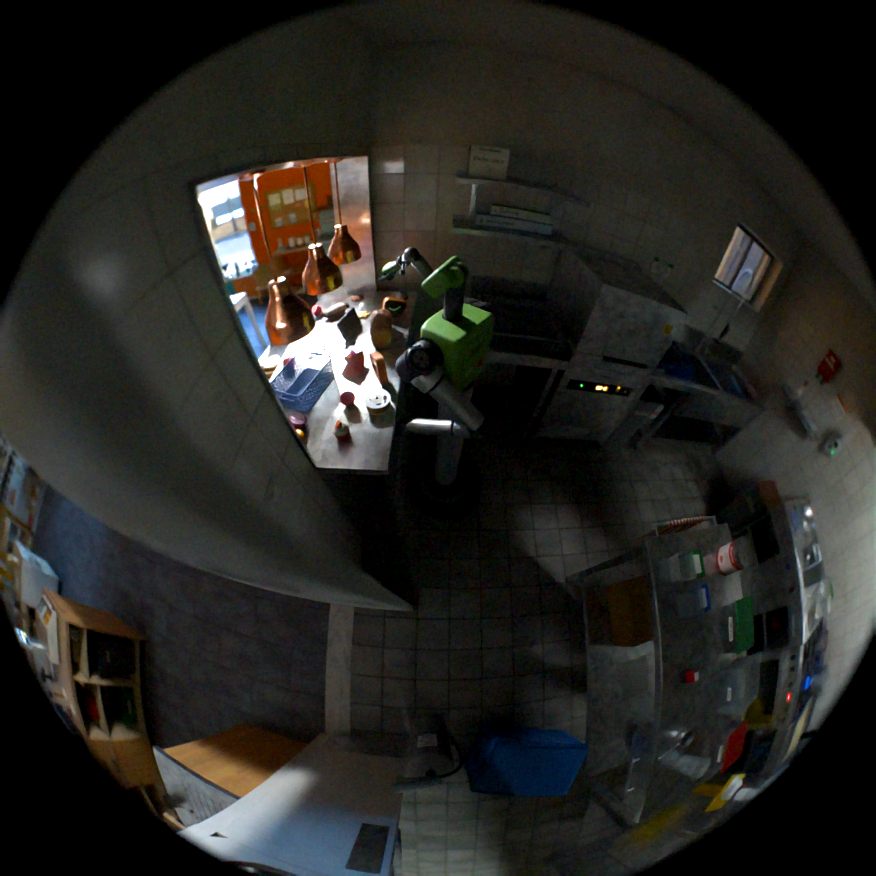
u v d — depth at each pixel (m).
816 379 0.902
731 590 0.815
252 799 0.270
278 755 0.757
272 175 2.051
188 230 0.250
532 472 2.175
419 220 1.398
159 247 0.206
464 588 1.688
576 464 2.237
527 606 1.630
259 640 1.362
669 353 1.797
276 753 0.770
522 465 2.205
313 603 1.558
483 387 2.647
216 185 0.330
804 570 0.748
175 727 0.729
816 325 0.741
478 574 1.741
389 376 1.270
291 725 1.067
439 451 1.609
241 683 1.160
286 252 2.860
